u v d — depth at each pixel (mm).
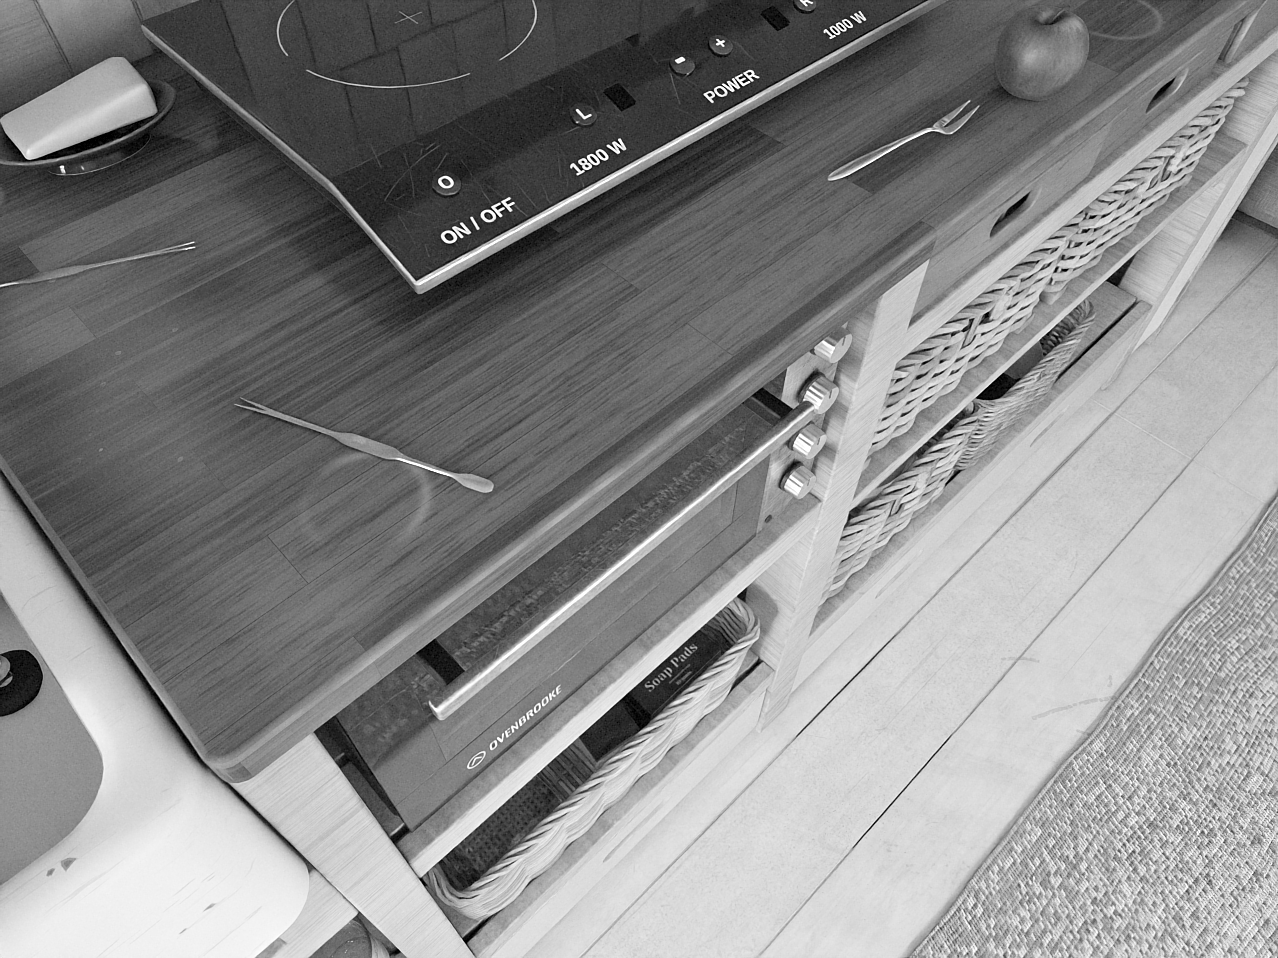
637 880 1244
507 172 608
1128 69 773
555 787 1108
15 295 609
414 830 694
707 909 1222
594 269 624
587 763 1115
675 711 1005
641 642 808
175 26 688
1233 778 1318
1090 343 1548
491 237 585
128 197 671
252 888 499
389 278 618
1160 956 1182
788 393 710
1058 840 1268
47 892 393
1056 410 1544
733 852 1265
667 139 648
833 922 1213
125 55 768
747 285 614
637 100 656
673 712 1003
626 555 568
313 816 541
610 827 1080
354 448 529
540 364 571
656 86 665
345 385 561
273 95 633
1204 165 1319
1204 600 1490
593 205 665
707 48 691
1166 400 1756
